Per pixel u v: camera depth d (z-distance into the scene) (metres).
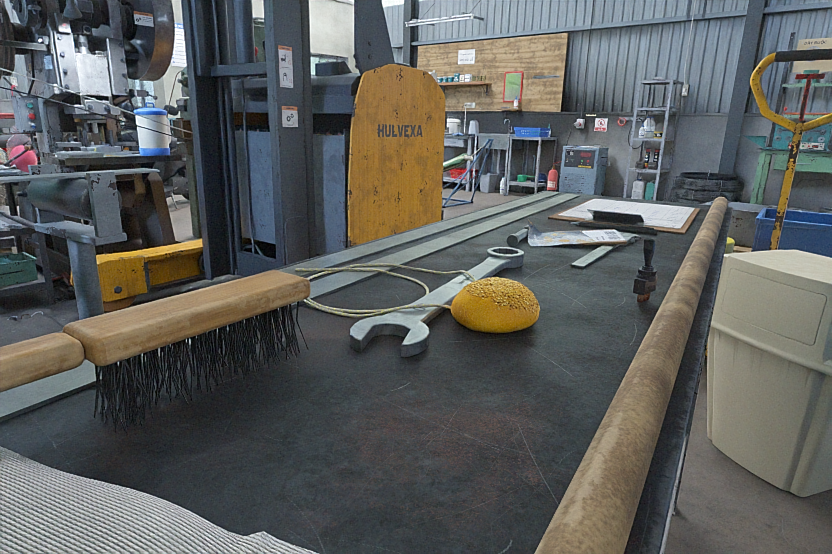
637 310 0.498
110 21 2.918
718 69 6.063
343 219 2.601
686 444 1.318
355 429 0.294
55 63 2.760
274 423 0.298
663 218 0.983
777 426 1.443
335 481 0.252
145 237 3.365
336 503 0.237
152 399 0.312
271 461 0.265
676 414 0.318
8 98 7.925
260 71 2.456
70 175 0.650
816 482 1.435
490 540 0.218
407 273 0.602
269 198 2.909
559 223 0.936
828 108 5.536
